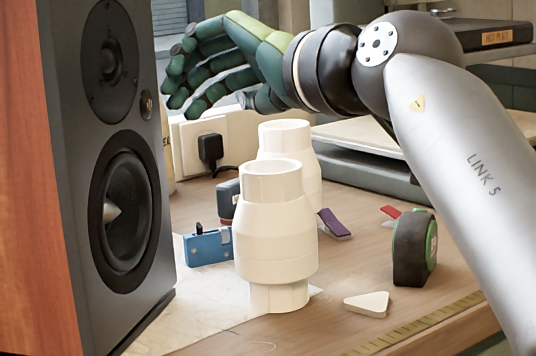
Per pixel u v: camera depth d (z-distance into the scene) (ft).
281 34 1.854
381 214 3.342
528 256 1.207
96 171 2.066
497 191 1.292
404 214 2.637
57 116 1.886
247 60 2.104
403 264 2.567
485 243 1.276
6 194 1.992
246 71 2.167
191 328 2.385
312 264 2.437
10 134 1.937
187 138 3.966
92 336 2.050
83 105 1.987
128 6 2.212
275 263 2.371
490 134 1.365
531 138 3.478
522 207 1.257
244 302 2.553
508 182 1.293
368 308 2.409
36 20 1.827
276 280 2.388
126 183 2.333
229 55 2.142
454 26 3.478
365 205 3.474
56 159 1.920
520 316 1.190
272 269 2.377
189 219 3.427
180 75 2.133
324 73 1.670
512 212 1.259
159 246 2.467
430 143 1.416
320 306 2.496
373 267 2.781
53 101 1.877
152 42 2.380
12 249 2.037
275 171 2.509
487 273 1.269
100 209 2.090
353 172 3.701
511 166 1.313
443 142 1.394
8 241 2.033
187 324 2.415
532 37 3.641
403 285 2.595
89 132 2.022
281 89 1.843
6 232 2.026
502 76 4.722
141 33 2.303
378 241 3.030
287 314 2.453
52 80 1.861
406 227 2.579
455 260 2.792
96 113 2.056
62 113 1.887
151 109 2.365
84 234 2.006
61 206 1.956
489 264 1.264
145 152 2.358
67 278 2.014
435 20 1.586
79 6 1.944
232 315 2.461
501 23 3.564
